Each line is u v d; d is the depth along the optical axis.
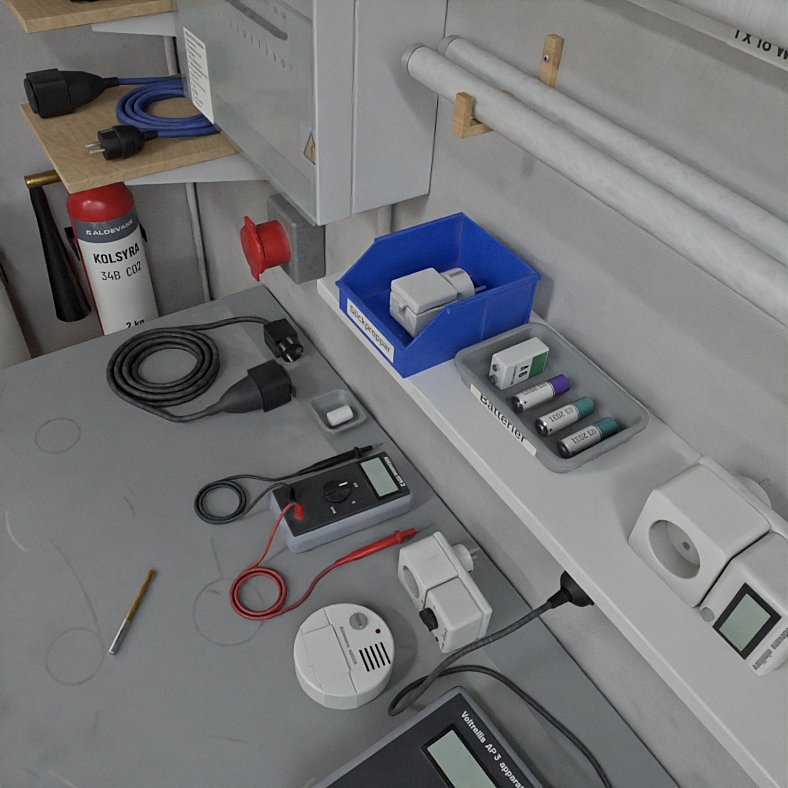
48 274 1.316
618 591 0.469
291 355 1.134
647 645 0.445
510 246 0.667
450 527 0.944
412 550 0.843
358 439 1.041
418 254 0.667
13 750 0.720
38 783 0.700
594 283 0.591
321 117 0.621
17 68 1.143
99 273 1.328
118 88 1.079
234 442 1.024
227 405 1.031
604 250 0.569
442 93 0.549
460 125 0.527
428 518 0.952
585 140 0.495
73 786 0.701
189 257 1.547
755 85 0.417
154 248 1.487
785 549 0.424
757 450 0.510
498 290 0.589
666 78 0.466
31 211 1.300
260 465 0.998
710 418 0.537
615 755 0.751
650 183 0.433
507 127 0.501
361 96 0.630
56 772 0.709
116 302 1.374
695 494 0.449
